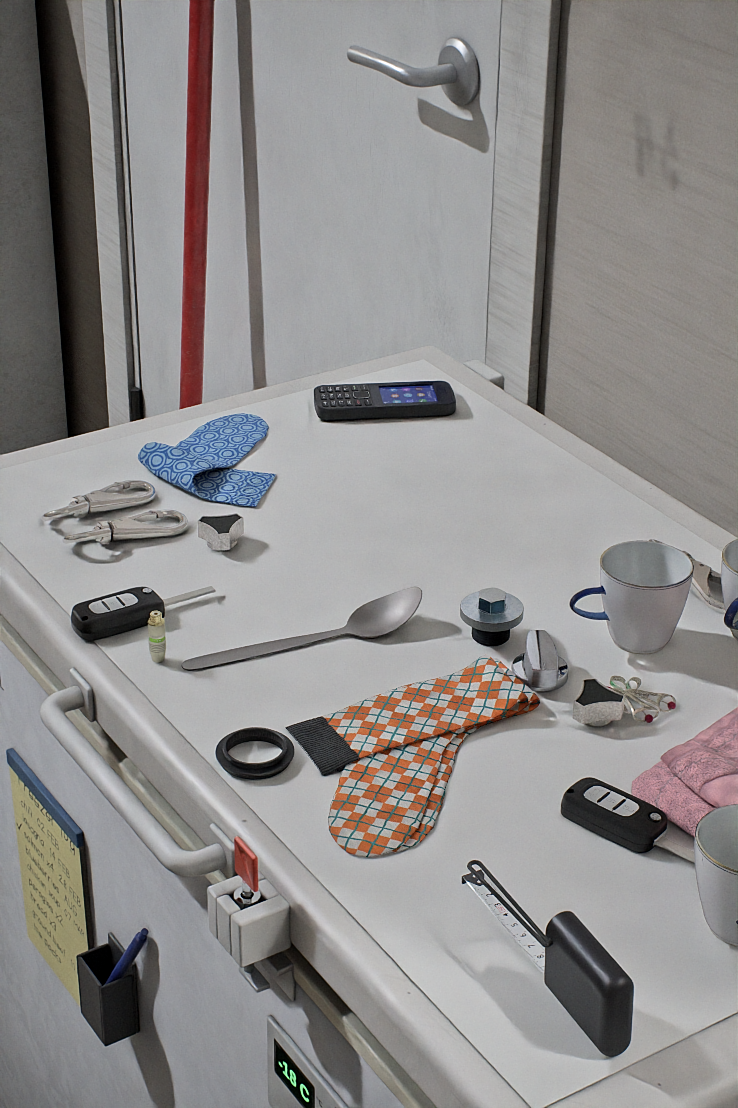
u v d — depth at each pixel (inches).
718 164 63.96
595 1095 41.26
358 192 83.69
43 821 61.78
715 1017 43.23
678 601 54.64
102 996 58.15
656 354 69.31
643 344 69.79
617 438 72.59
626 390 71.35
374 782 50.13
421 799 49.54
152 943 56.61
